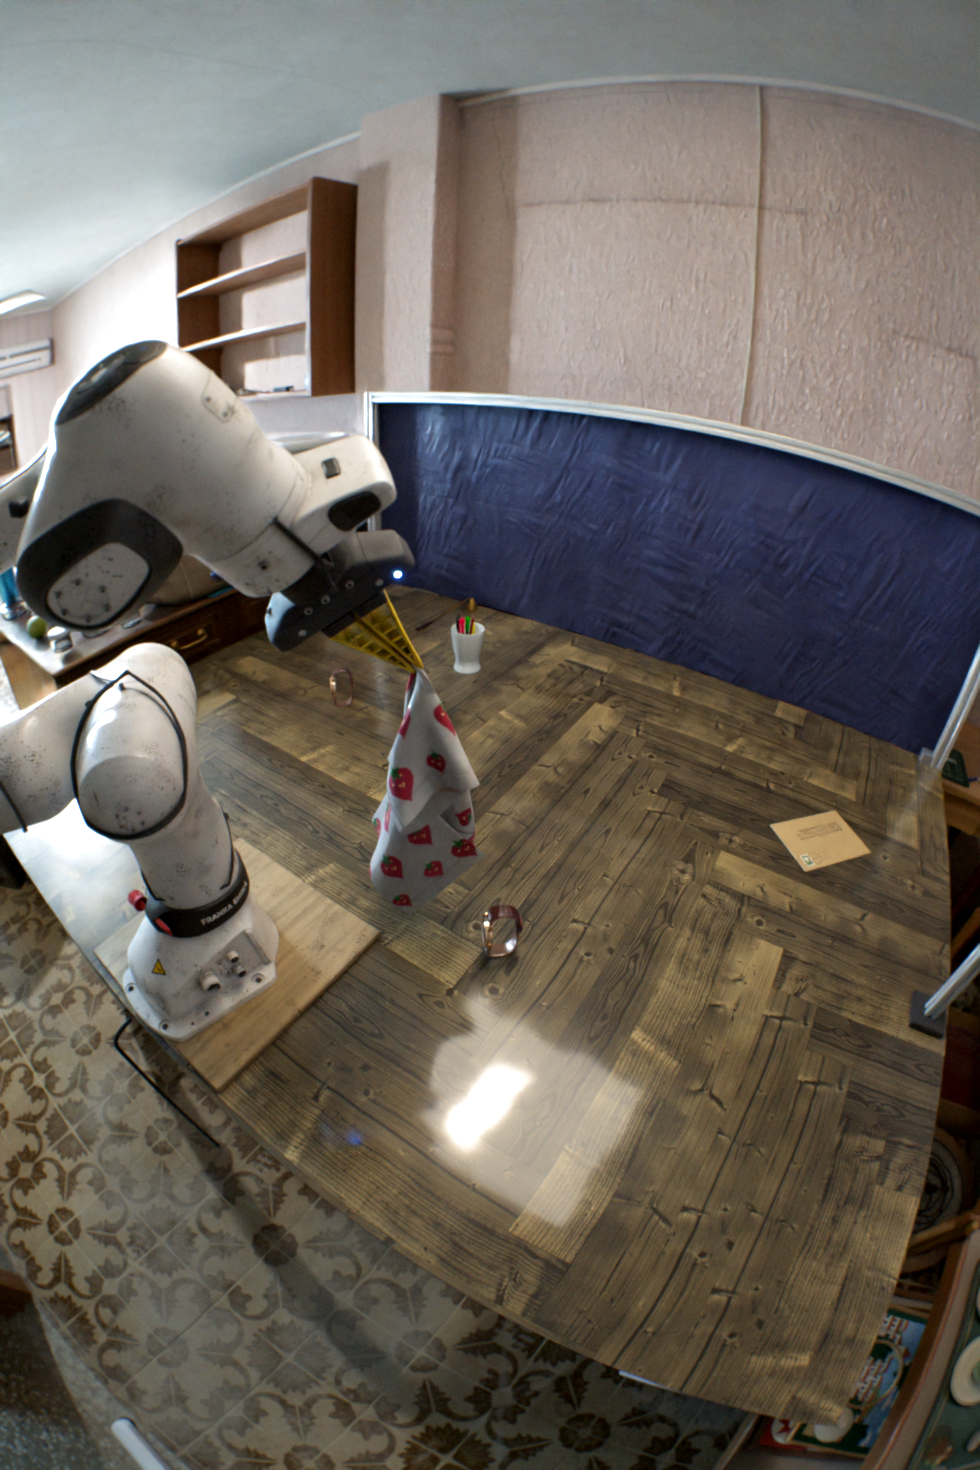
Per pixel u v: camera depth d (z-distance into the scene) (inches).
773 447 38.74
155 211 69.08
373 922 30.00
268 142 51.22
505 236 56.04
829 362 46.32
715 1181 19.00
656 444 45.22
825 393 48.54
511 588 61.42
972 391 38.30
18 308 102.19
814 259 40.22
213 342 78.42
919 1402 9.28
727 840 35.70
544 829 36.21
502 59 32.72
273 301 78.90
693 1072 23.32
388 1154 20.19
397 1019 25.48
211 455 10.09
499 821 36.67
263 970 26.15
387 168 52.10
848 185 32.23
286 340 82.27
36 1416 14.60
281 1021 24.42
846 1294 13.65
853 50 15.33
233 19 17.61
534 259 56.40
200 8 13.97
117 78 21.07
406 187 53.08
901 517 36.42
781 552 43.95
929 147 23.04
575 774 40.72
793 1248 15.97
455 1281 15.96
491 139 47.41
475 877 32.88
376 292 64.93
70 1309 26.48
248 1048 23.09
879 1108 20.57
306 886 31.16
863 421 47.74
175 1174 41.10
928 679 41.01
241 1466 18.23
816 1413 9.36
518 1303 15.26
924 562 37.00
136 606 11.94
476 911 30.92
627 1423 24.48
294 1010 24.97
